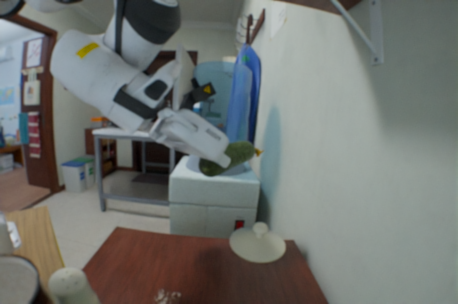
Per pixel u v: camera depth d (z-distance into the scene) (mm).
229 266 332
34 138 2021
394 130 187
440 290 90
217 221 701
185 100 312
